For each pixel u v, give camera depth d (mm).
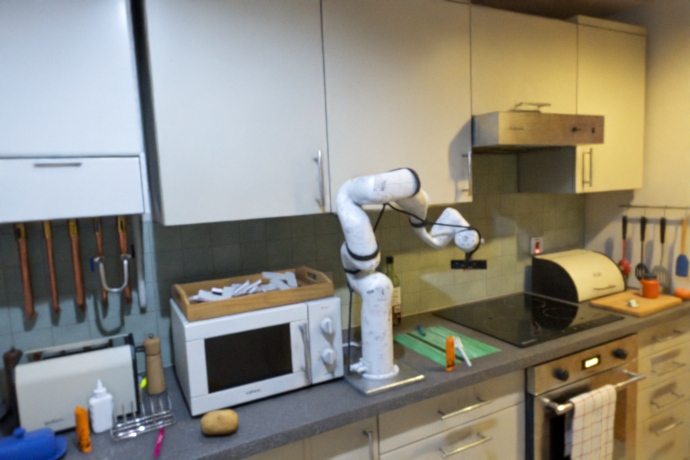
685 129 2083
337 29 1427
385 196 1275
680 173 2118
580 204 2533
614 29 2050
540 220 2393
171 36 1208
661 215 2207
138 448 1085
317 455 1229
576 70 1956
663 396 2019
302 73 1385
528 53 1817
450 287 2143
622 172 2161
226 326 1222
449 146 1668
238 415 1220
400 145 1569
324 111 1428
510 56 1773
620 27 2068
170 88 1217
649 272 2281
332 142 1449
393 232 1970
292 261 1763
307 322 1332
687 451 2156
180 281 1576
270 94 1344
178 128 1234
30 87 1108
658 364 1980
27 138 1113
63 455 1070
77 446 1105
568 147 2028
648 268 2283
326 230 1820
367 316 1363
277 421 1180
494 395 1525
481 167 2175
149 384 1358
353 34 1454
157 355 1362
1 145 1091
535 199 2364
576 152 1998
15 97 1096
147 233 1516
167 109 1218
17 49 1091
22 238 1303
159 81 1203
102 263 1324
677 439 2105
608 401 1646
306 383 1346
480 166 2171
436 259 2091
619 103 2110
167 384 1432
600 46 2017
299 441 1200
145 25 1214
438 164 1651
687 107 2068
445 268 2120
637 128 2189
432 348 1632
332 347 1377
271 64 1339
